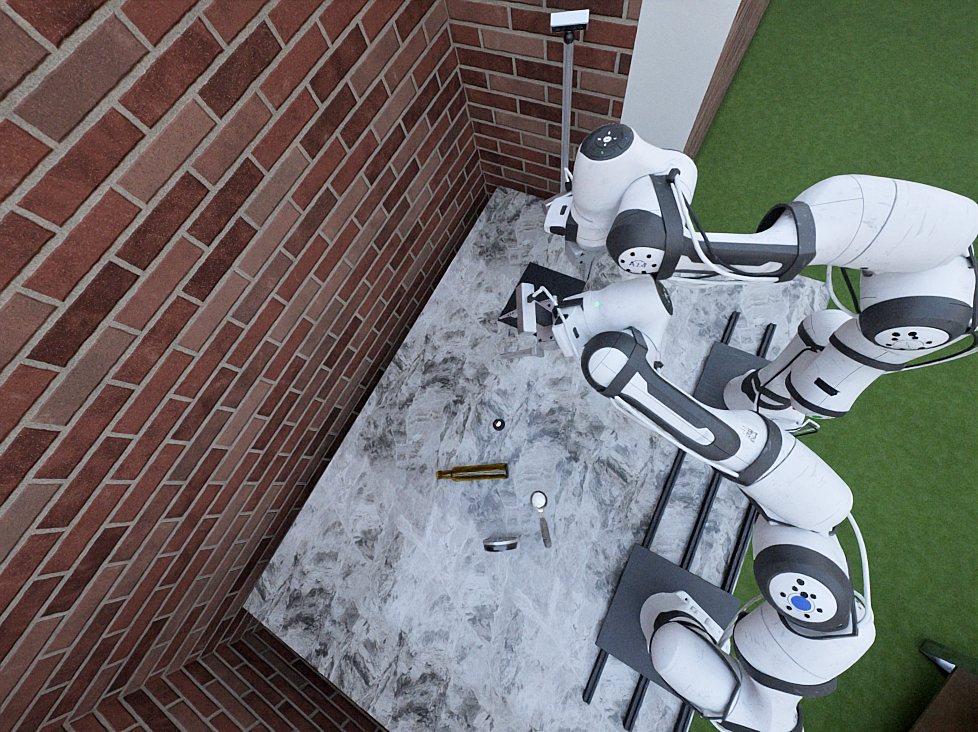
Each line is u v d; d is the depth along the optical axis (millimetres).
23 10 475
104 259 643
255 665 1392
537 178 1512
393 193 1202
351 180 1035
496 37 1082
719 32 832
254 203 828
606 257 1372
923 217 419
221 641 1375
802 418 1069
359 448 1286
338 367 1319
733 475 519
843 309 574
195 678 1229
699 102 977
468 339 1353
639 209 484
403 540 1167
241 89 718
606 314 613
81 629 881
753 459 511
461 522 1157
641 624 977
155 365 786
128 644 1017
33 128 520
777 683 549
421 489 1209
